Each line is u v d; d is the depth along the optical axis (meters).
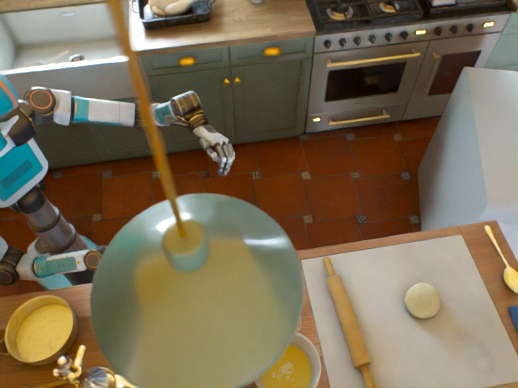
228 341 0.633
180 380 0.630
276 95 2.713
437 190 2.476
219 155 1.278
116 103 1.566
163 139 2.875
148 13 2.420
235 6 2.456
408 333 1.469
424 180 2.761
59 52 2.652
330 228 2.736
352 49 2.516
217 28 2.352
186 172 2.972
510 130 2.002
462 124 2.195
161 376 0.632
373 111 2.955
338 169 2.980
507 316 1.498
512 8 2.489
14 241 2.697
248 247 0.685
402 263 1.605
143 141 2.841
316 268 1.596
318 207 2.819
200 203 0.762
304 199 2.853
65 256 1.487
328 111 2.883
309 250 1.635
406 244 1.646
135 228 0.745
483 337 1.461
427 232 1.673
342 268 1.595
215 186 2.910
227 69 2.483
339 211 2.802
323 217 2.779
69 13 2.556
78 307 1.521
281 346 0.668
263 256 0.695
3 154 1.425
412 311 1.480
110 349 0.660
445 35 2.545
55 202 2.848
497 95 2.122
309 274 1.583
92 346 1.450
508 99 2.107
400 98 2.897
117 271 0.689
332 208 2.815
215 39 2.304
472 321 1.489
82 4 2.542
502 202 1.801
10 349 1.396
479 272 1.586
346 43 2.474
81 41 2.705
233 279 0.645
